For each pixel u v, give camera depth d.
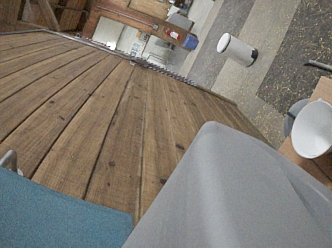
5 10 1.579
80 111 0.731
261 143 0.074
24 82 0.713
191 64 4.901
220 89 2.861
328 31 1.160
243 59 2.212
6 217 0.200
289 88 1.507
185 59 5.720
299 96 1.365
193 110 1.369
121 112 0.880
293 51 1.550
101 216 0.281
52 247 0.197
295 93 1.419
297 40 1.516
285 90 1.553
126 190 0.497
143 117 0.933
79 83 0.953
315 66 1.246
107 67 1.413
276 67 1.760
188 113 1.267
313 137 0.285
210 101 1.870
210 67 3.562
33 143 0.471
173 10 8.706
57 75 0.919
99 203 0.421
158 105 1.160
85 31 5.007
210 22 4.597
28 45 1.137
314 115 0.274
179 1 9.020
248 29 2.567
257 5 2.468
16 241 0.181
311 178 0.053
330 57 1.107
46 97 0.700
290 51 1.594
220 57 3.262
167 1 8.993
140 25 5.074
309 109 0.273
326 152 0.222
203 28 5.044
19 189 0.249
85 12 4.731
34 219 0.219
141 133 0.795
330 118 0.250
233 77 2.594
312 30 1.333
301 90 1.357
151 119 0.951
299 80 1.404
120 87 1.151
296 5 1.598
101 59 1.550
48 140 0.514
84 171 0.485
